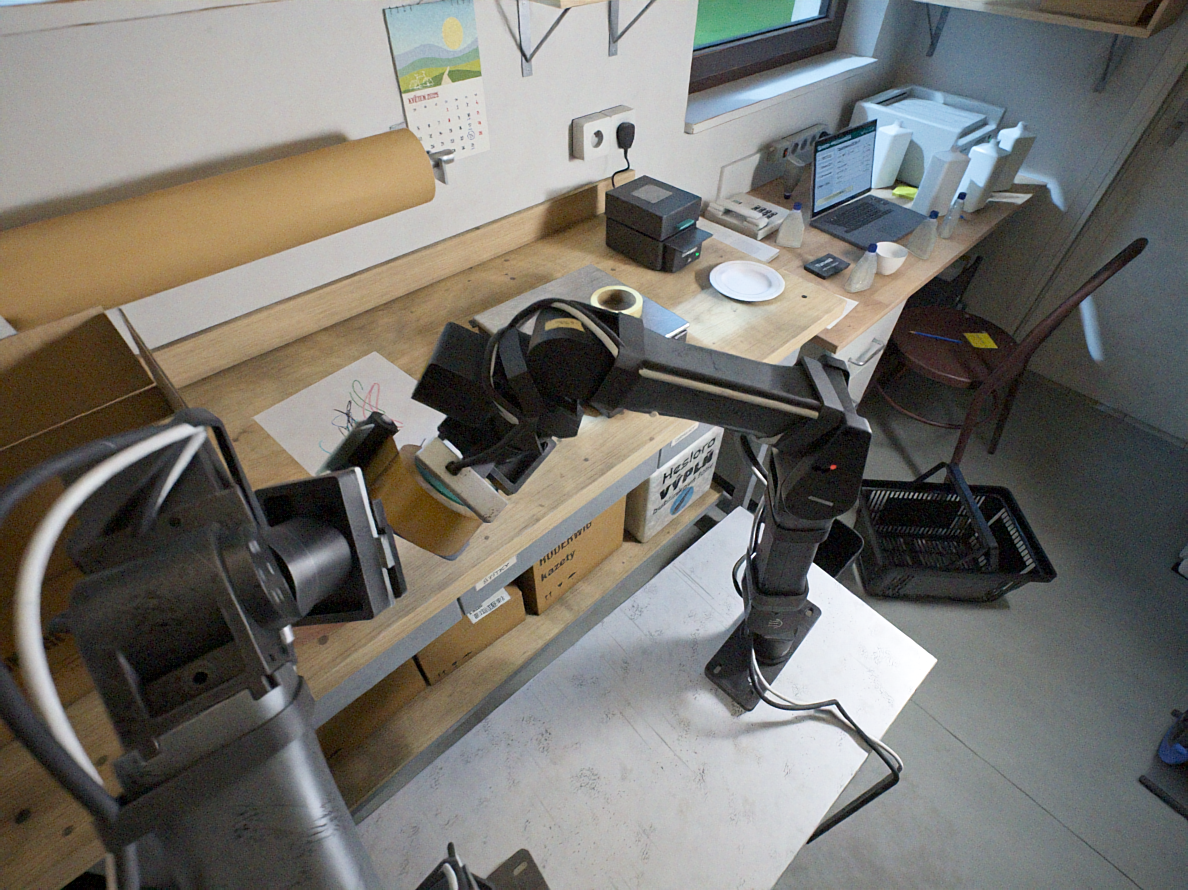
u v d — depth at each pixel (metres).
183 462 0.284
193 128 0.852
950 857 1.287
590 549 1.469
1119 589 1.756
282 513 0.409
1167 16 1.539
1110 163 1.898
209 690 0.227
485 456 0.448
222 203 0.783
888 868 1.272
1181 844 1.309
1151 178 1.914
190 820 0.211
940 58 2.110
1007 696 1.532
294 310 1.085
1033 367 2.452
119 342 0.708
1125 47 1.755
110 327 0.695
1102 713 1.505
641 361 0.424
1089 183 1.960
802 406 0.436
